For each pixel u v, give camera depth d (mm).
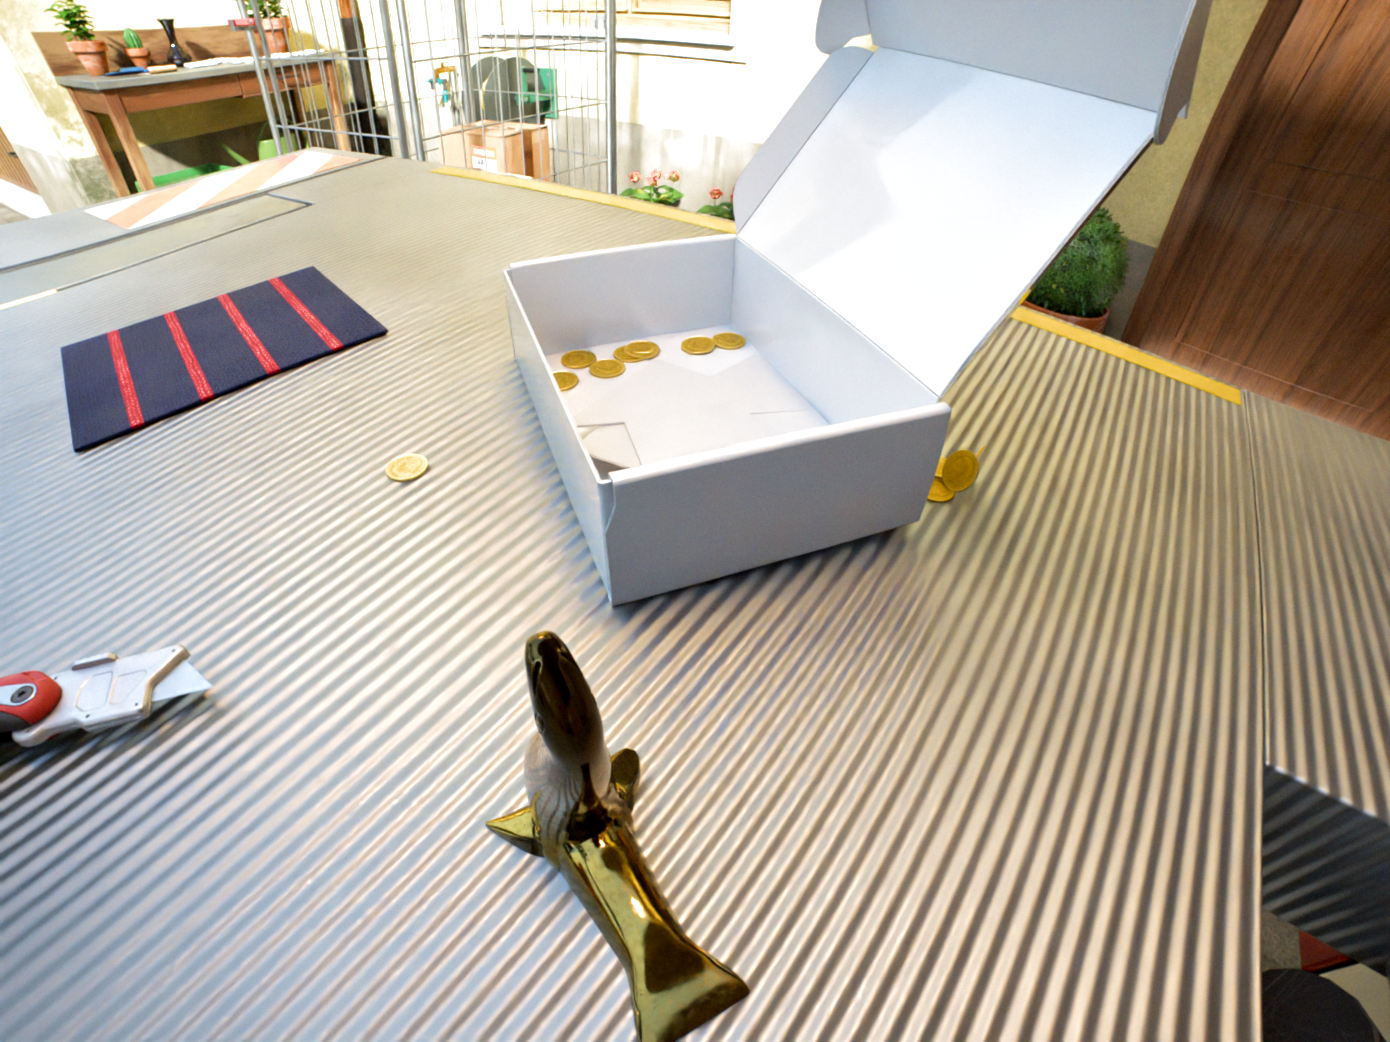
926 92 319
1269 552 315
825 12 347
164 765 207
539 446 354
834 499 278
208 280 538
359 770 214
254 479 327
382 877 188
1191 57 192
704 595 281
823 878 195
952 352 274
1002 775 222
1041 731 235
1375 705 242
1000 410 403
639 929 175
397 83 1378
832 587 287
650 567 265
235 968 163
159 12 2633
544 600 276
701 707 241
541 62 2872
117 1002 154
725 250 419
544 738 150
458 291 504
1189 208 1808
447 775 216
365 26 3328
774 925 184
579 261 391
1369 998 398
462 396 389
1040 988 168
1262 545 319
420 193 725
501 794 212
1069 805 212
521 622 267
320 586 275
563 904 187
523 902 186
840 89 370
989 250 270
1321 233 1799
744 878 195
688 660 256
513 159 1983
